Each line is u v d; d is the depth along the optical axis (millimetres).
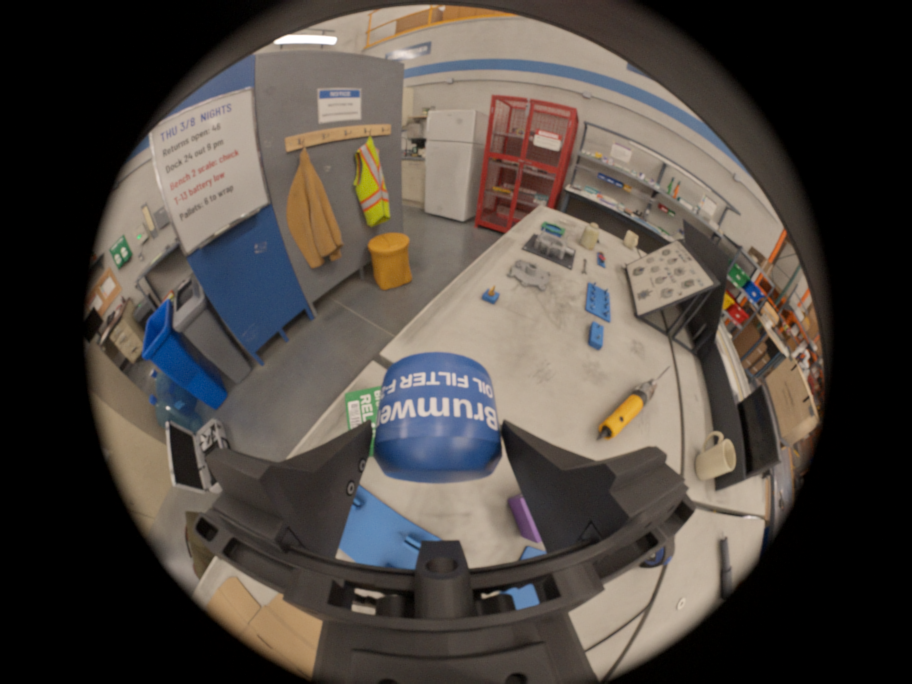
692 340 569
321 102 687
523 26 905
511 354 462
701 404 381
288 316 1343
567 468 63
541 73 1461
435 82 2059
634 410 335
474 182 2723
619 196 2189
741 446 186
